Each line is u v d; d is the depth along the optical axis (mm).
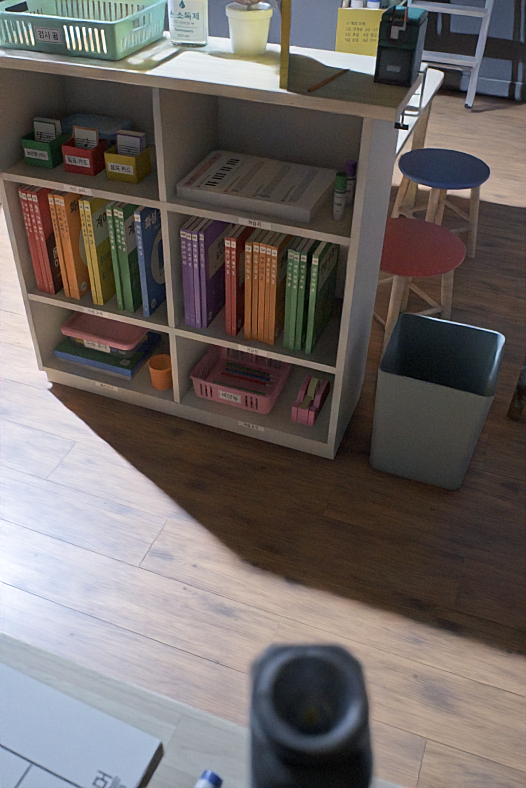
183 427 1908
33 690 576
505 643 1437
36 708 565
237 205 1482
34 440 1858
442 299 2097
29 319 1882
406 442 1701
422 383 1570
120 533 1633
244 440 1875
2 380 2043
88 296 1819
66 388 2021
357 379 1863
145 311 1746
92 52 1395
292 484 1760
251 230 1617
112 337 1928
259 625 1460
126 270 1689
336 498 1728
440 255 1978
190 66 1374
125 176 1573
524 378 1865
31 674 592
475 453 1854
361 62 1420
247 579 1546
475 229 2558
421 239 2047
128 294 1733
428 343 1801
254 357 1981
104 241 1716
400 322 1780
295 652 236
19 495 1713
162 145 1431
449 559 1595
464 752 1268
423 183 2381
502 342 1708
